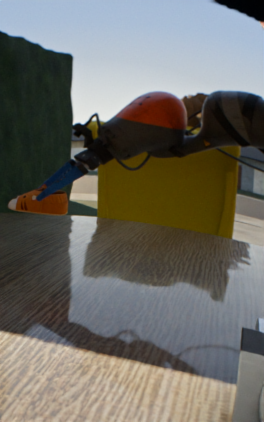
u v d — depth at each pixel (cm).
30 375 36.7
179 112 50.8
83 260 69.9
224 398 33.7
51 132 568.9
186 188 158.6
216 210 158.6
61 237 87.3
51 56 443.4
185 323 47.2
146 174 162.7
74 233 91.3
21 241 84.6
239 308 52.4
